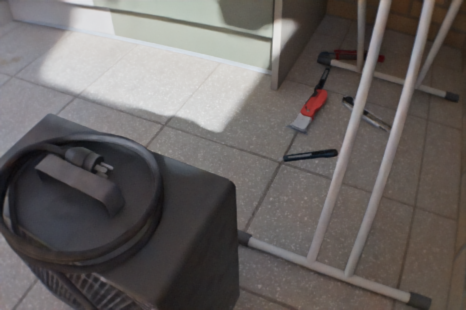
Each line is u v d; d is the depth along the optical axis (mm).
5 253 697
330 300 625
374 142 885
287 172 830
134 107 998
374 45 590
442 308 594
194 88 1046
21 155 426
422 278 639
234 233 481
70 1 1144
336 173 629
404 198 768
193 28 1095
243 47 1063
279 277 661
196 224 386
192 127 937
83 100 1029
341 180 629
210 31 1076
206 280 435
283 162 851
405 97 579
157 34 1170
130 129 939
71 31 1326
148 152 423
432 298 610
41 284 652
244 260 687
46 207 405
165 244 371
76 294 336
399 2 1184
